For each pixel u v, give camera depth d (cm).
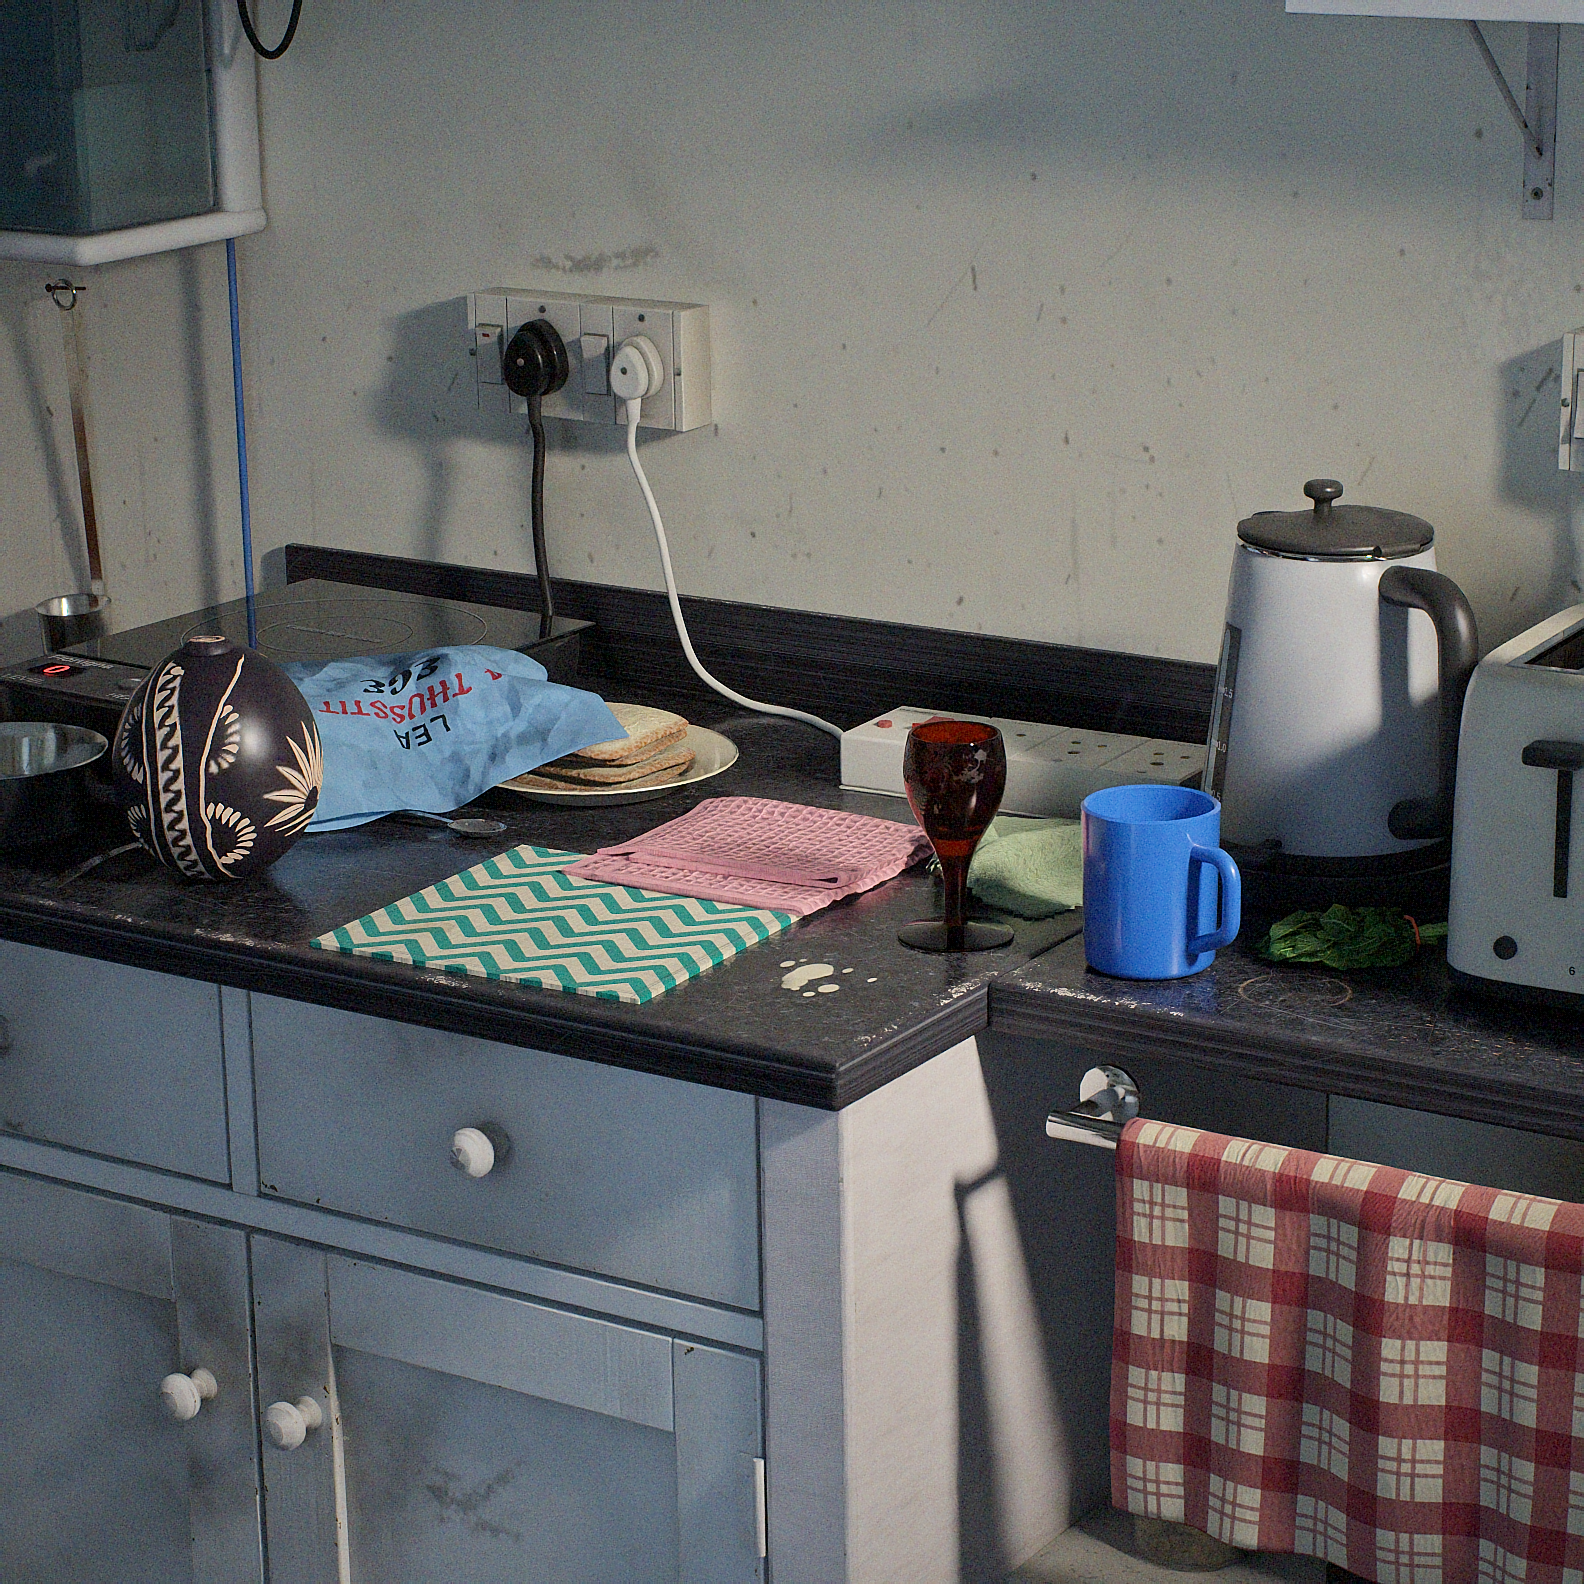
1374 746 243.3
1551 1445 215.4
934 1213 234.0
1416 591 238.7
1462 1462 218.9
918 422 283.8
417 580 310.0
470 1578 249.6
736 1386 233.4
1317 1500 224.6
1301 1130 275.5
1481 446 261.2
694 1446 236.2
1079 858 251.9
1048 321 276.2
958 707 286.2
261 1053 247.5
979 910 246.3
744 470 292.7
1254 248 266.6
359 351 309.3
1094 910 233.1
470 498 306.9
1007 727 272.5
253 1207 251.0
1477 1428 218.0
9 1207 262.9
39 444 329.6
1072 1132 228.1
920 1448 236.4
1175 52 266.3
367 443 311.1
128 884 254.4
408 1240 244.6
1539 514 260.1
